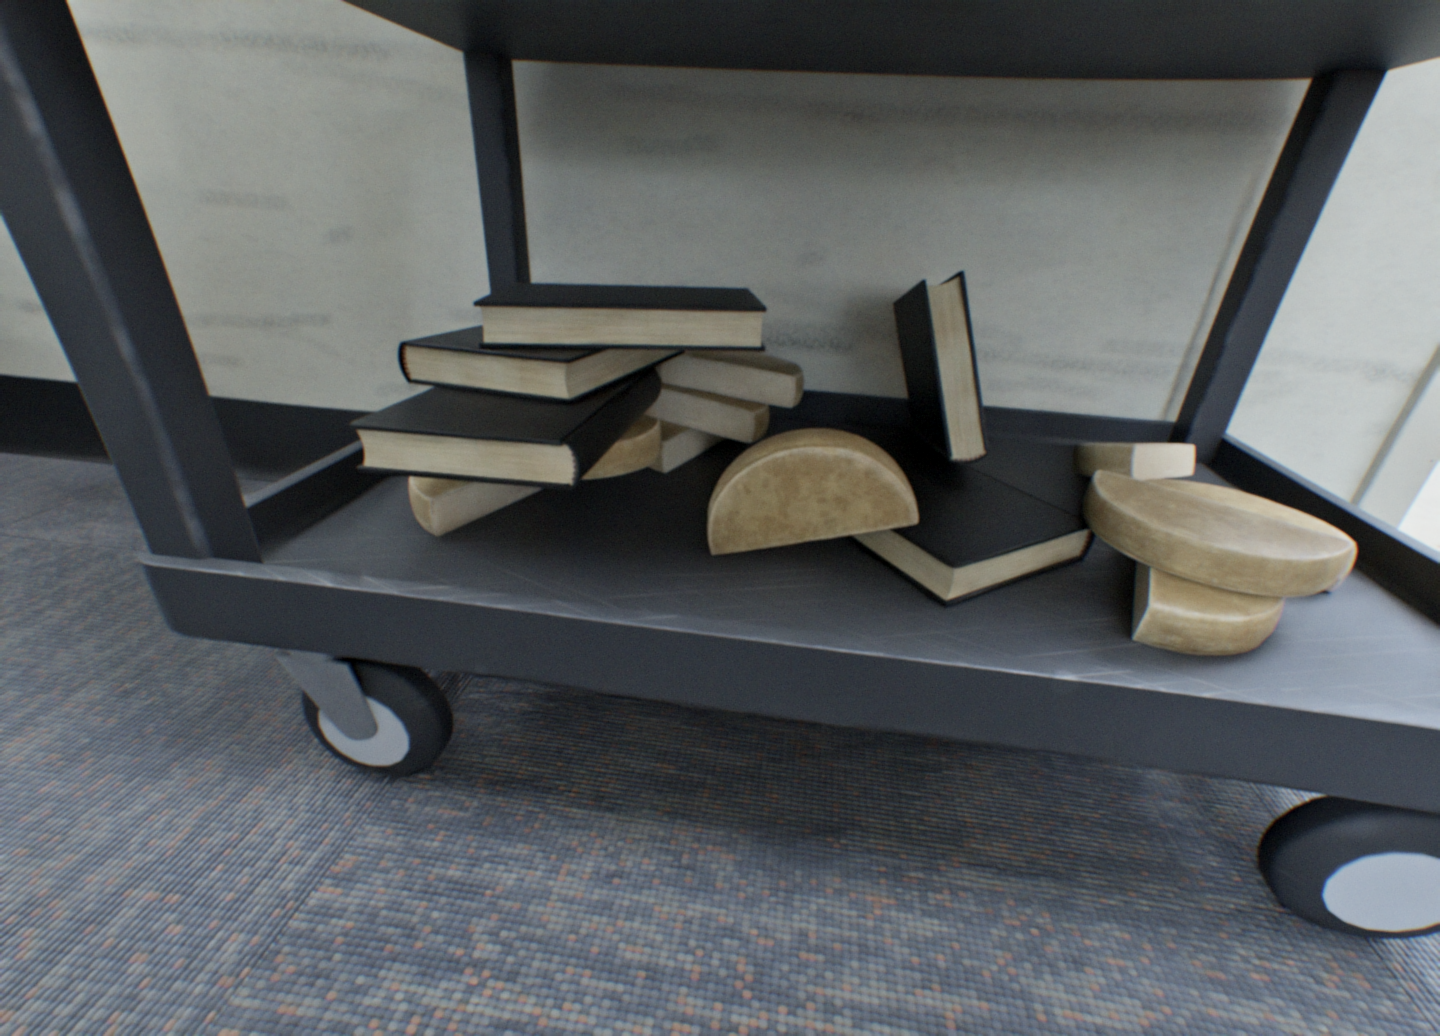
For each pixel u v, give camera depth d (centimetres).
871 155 62.2
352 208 70.9
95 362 29.9
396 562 40.6
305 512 44.6
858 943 36.7
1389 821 35.2
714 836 42.3
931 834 43.3
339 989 33.5
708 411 55.9
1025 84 58.4
